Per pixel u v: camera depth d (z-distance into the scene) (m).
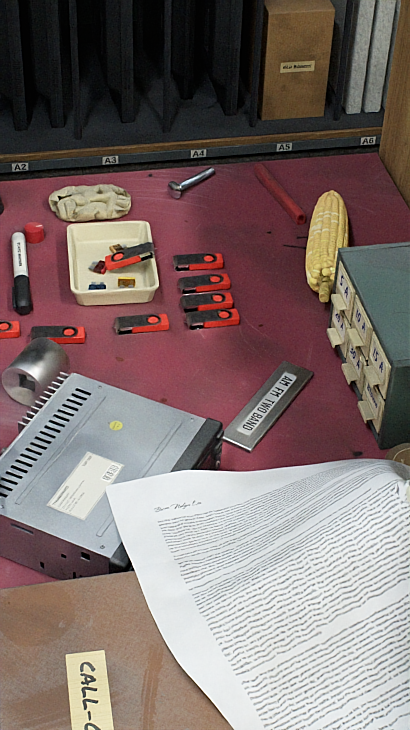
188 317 1.266
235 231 1.405
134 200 1.447
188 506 0.999
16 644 0.870
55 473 1.024
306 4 3.001
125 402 1.094
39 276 1.327
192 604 0.893
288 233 1.405
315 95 3.135
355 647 0.888
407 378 1.082
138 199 1.449
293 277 1.340
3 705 0.831
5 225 1.399
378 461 0.980
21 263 1.317
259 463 1.120
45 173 3.055
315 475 1.003
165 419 1.079
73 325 1.264
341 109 3.213
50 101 3.037
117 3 2.907
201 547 0.950
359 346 1.170
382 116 3.191
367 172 1.512
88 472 1.026
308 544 0.903
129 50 2.986
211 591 0.899
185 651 0.865
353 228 1.417
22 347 1.235
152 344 1.245
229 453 1.129
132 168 3.087
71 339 1.237
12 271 1.332
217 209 1.438
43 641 0.873
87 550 0.964
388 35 3.061
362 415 1.150
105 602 0.901
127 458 1.040
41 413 1.079
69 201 1.400
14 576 1.011
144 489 1.011
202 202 1.448
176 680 0.851
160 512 0.992
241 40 3.285
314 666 0.882
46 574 1.012
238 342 1.252
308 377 1.206
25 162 3.006
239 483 1.029
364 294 1.147
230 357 1.233
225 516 0.987
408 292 1.152
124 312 1.284
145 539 0.964
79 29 3.442
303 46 3.034
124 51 2.986
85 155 3.027
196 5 3.212
